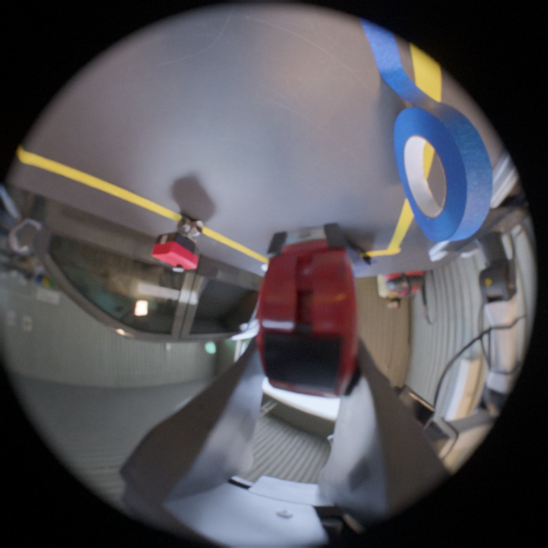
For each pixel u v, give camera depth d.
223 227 0.300
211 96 0.052
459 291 0.336
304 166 0.133
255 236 0.335
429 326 0.718
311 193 0.178
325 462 0.775
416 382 0.667
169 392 2.297
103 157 0.068
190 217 0.258
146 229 0.296
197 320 0.960
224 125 0.085
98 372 1.273
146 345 2.496
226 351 3.898
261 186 0.177
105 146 0.056
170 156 0.112
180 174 0.146
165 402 1.889
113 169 0.096
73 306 1.158
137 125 0.055
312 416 1.717
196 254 0.271
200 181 0.165
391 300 1.188
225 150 0.117
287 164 0.135
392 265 0.386
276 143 0.107
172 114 0.060
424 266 0.323
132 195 0.164
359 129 0.067
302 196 0.188
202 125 0.082
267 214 0.244
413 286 0.733
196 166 0.137
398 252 0.286
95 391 0.946
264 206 0.222
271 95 0.055
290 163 0.133
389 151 0.073
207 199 0.206
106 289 1.379
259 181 0.168
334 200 0.181
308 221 0.250
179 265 0.247
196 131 0.087
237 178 0.163
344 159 0.109
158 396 1.978
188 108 0.059
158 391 2.156
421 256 0.264
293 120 0.078
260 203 0.215
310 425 1.645
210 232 0.324
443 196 0.075
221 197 0.203
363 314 1.819
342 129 0.074
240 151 0.120
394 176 0.100
